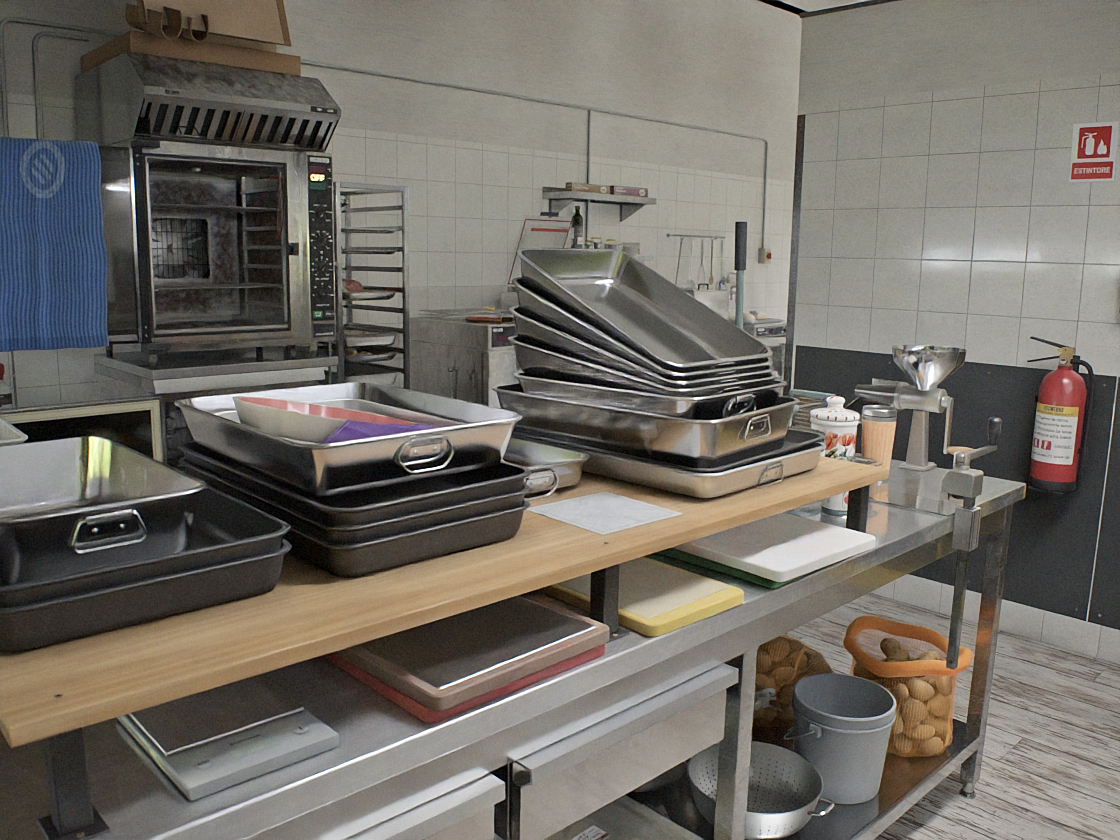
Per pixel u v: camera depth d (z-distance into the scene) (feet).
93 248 10.656
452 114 17.203
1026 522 11.070
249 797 2.947
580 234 18.880
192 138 11.429
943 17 11.108
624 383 5.251
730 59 22.577
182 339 11.719
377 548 3.741
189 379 11.579
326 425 4.053
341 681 3.787
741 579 5.089
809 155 12.690
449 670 3.616
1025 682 9.988
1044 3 10.241
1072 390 10.078
